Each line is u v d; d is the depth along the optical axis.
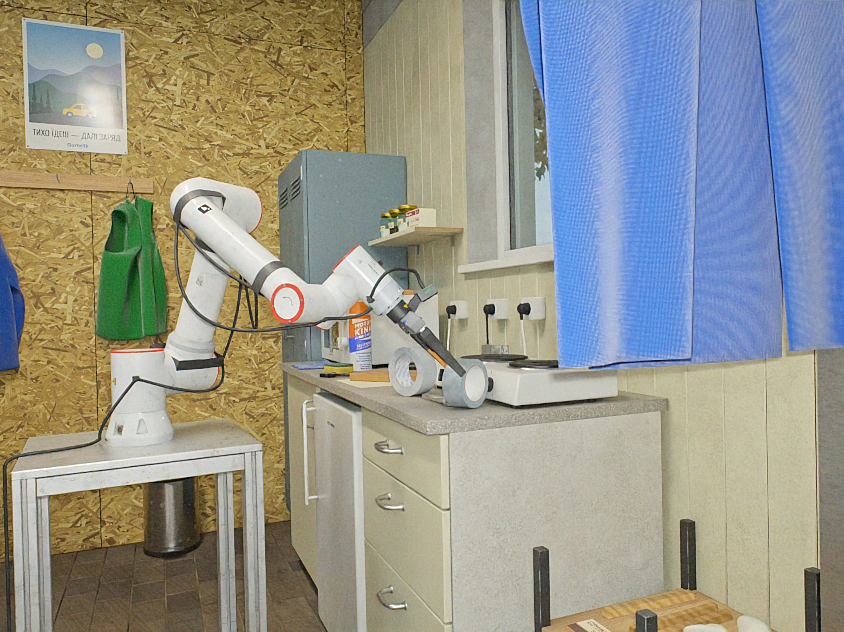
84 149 3.012
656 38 0.786
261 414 3.329
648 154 0.783
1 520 2.891
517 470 1.326
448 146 2.545
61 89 2.975
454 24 2.471
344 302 1.351
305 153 2.792
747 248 0.931
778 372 1.215
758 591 1.268
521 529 1.330
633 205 0.780
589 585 1.395
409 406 1.435
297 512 2.616
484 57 2.436
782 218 0.862
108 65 3.050
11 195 2.904
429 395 1.518
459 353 2.501
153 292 2.997
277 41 3.356
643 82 0.782
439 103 2.620
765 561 1.251
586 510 1.392
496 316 2.133
